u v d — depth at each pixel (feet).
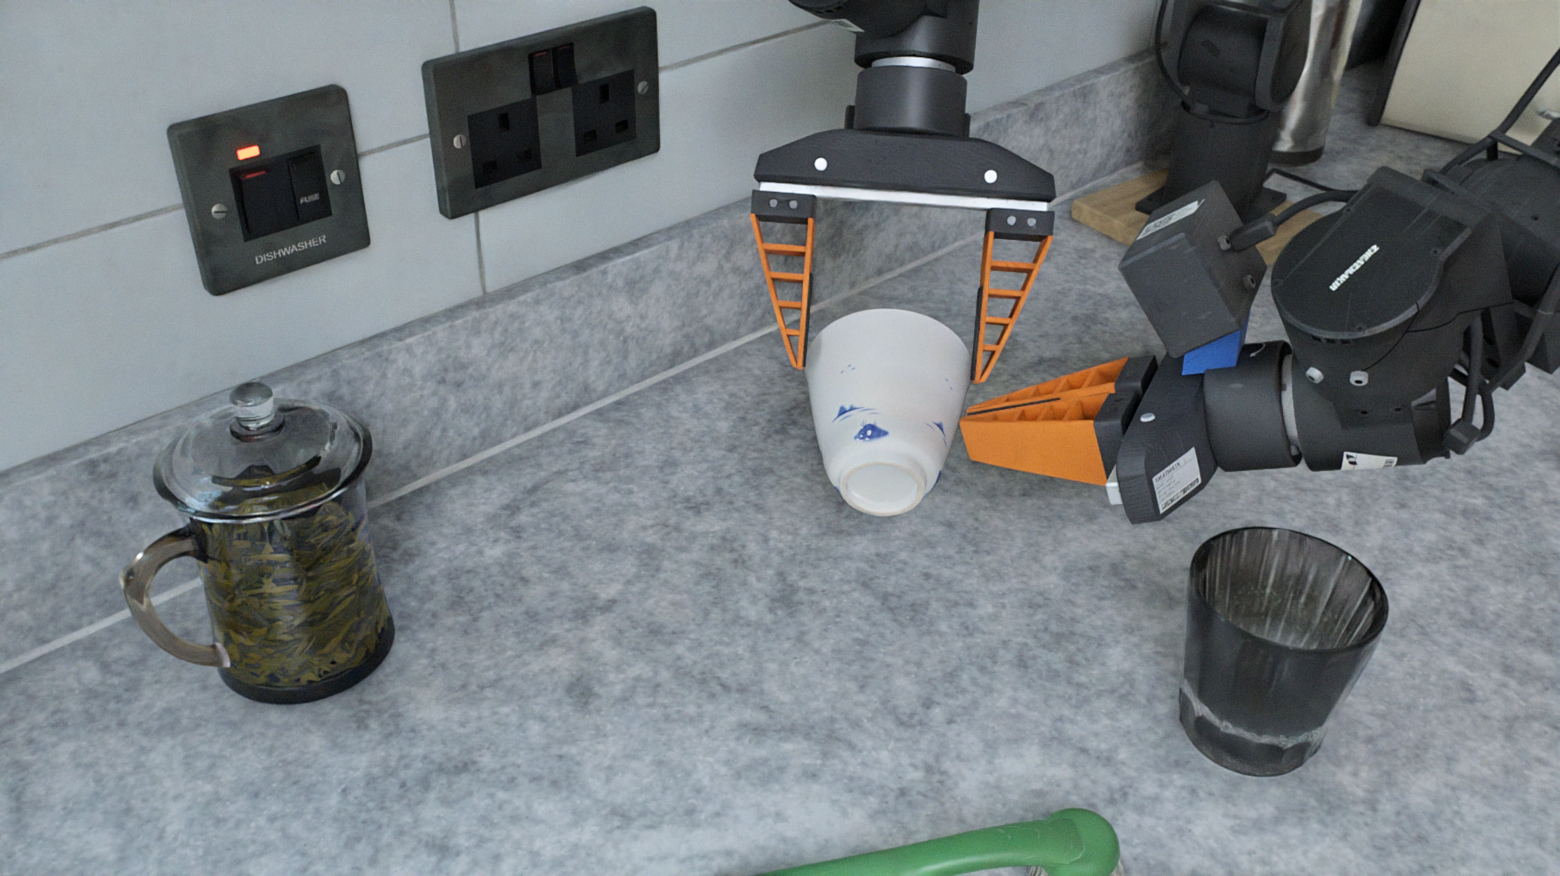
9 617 2.252
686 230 2.916
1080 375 2.189
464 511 2.641
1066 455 2.061
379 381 2.537
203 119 2.140
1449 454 1.896
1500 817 2.108
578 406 2.905
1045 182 2.257
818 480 2.746
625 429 2.872
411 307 2.564
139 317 2.222
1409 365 1.711
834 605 2.452
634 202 2.819
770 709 2.247
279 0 2.155
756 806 2.087
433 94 2.374
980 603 2.465
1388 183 1.744
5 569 2.212
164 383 2.300
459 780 2.114
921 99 2.227
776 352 3.130
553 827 2.046
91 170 2.076
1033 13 3.435
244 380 2.397
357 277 2.459
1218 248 1.887
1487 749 2.218
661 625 2.399
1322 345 1.704
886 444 2.178
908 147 2.257
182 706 2.223
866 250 3.329
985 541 2.606
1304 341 1.726
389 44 2.310
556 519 2.628
